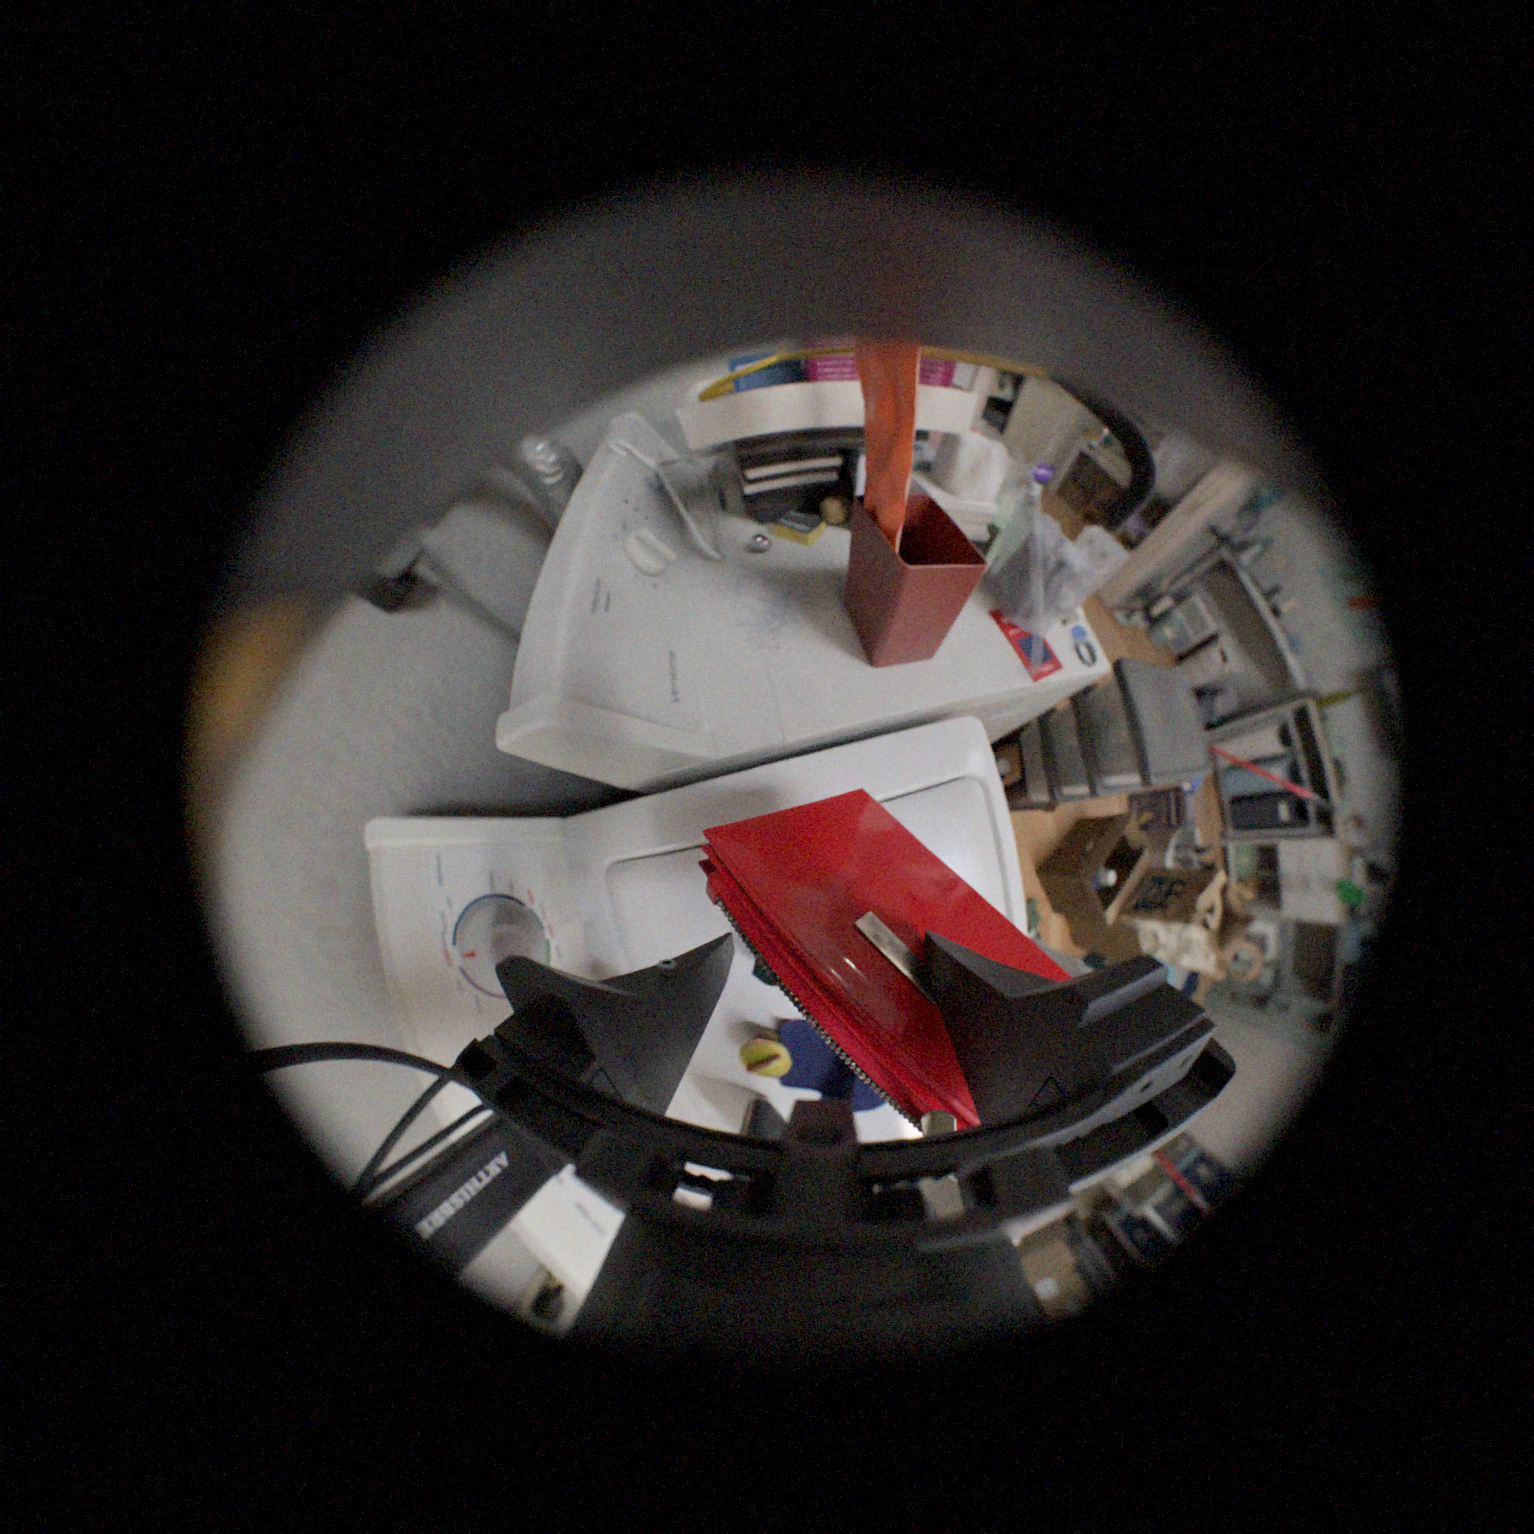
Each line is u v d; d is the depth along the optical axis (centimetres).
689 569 36.5
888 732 36.8
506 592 37.9
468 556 26.4
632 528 26.3
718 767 33.9
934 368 11.0
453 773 26.7
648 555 25.9
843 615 33.1
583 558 19.2
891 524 16.8
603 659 20.5
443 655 24.9
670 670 28.3
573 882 29.8
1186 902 41.4
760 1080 23.8
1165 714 37.2
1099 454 90.2
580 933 28.0
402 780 17.9
